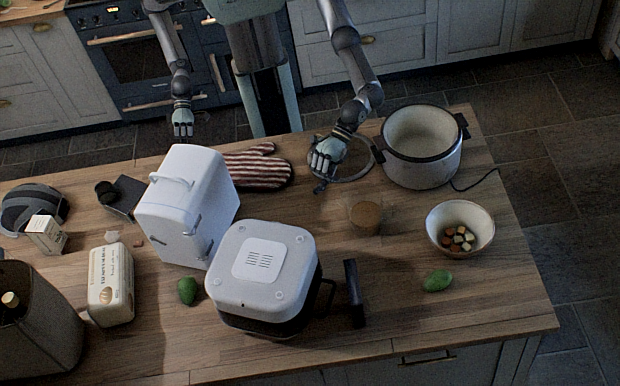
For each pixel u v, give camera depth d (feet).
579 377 7.859
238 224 5.566
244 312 5.133
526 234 9.325
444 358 5.473
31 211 6.518
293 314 5.109
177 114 6.822
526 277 5.608
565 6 10.770
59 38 10.171
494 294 5.543
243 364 5.438
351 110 5.420
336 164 5.587
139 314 5.912
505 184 9.981
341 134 5.446
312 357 5.392
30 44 10.172
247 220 5.572
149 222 5.601
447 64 11.752
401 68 11.451
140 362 5.586
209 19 9.937
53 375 5.620
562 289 8.668
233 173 6.804
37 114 11.410
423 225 6.127
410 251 5.953
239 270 5.218
